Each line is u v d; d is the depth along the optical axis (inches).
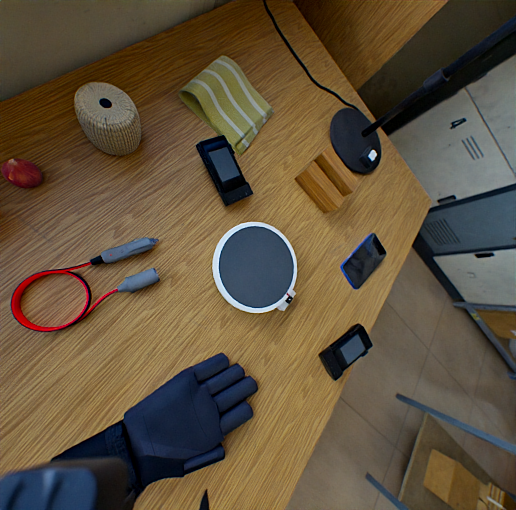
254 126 17.76
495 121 41.82
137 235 13.43
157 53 15.45
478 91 40.40
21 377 10.57
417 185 26.73
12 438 10.19
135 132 12.40
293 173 19.06
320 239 19.34
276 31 20.43
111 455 10.71
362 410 58.30
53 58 12.51
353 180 18.62
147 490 12.00
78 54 13.35
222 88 16.37
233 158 15.20
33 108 12.13
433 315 76.50
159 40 15.64
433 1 20.16
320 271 18.88
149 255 13.56
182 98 15.40
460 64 15.11
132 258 13.16
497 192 49.54
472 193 52.54
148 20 15.09
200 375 13.05
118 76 14.18
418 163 54.92
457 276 71.94
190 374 12.75
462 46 49.06
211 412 12.85
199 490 13.02
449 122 45.89
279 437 15.46
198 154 15.72
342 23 24.92
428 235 67.55
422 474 52.32
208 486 13.24
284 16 21.12
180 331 13.72
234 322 15.21
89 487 3.35
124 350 12.40
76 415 11.20
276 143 18.73
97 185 12.91
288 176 18.80
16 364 10.56
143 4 14.02
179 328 13.72
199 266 14.72
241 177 15.45
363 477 55.65
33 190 11.67
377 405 60.67
